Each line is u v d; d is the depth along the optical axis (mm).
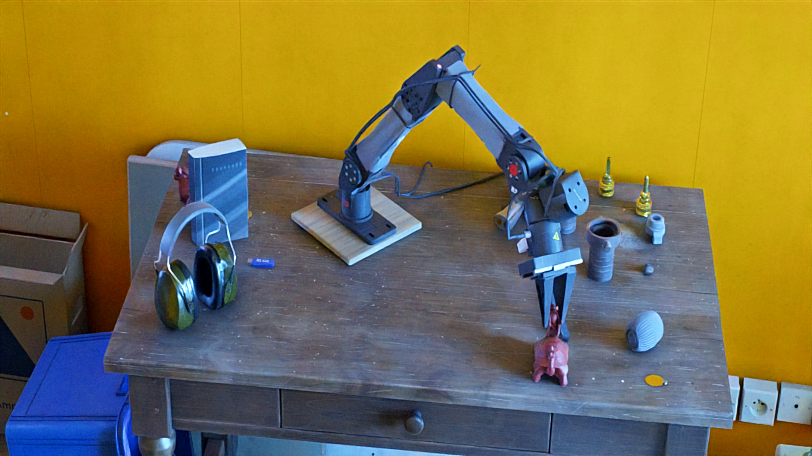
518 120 3400
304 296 2988
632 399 2764
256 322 2919
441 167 3486
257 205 3239
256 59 3453
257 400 2886
